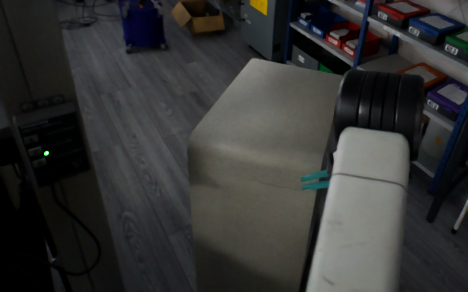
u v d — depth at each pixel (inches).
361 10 83.64
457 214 74.13
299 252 41.21
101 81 93.20
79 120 24.95
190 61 110.24
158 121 83.35
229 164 35.71
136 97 89.84
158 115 85.23
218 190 37.70
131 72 99.29
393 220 11.81
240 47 124.73
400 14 75.68
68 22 118.53
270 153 35.41
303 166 35.23
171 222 61.20
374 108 13.91
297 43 109.02
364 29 82.20
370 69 86.31
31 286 25.66
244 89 44.14
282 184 36.34
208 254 43.38
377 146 13.34
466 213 74.81
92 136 75.56
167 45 116.74
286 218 38.57
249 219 39.25
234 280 45.26
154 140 77.70
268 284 44.95
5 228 28.97
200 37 126.18
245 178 36.45
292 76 49.10
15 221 29.62
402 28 76.95
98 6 134.27
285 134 37.88
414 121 13.48
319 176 31.37
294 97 44.52
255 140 36.21
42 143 23.81
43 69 23.10
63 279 46.95
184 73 103.60
